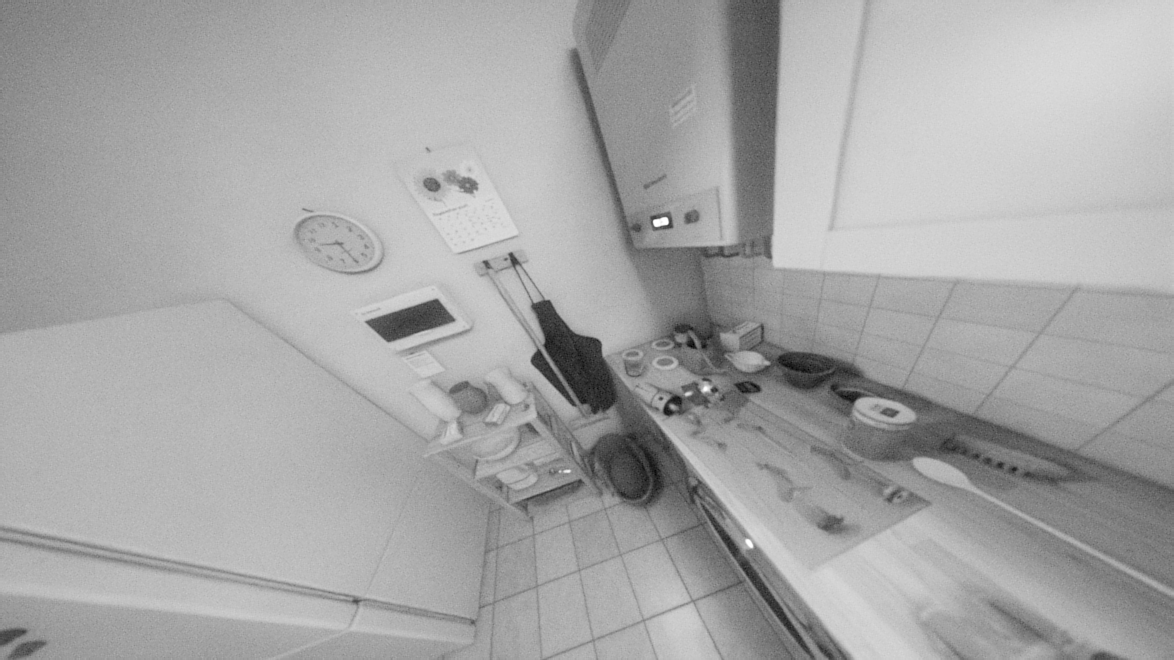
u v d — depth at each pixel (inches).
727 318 40.88
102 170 22.40
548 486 44.86
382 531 31.28
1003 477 15.89
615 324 42.41
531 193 30.20
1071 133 6.36
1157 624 10.47
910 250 9.83
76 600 14.50
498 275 34.27
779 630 29.15
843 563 14.48
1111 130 5.96
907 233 9.67
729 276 35.55
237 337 28.03
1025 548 13.16
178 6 19.13
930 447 18.47
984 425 18.78
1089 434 15.12
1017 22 6.26
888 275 19.76
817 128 10.44
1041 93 6.43
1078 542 12.67
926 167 8.64
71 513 15.44
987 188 7.81
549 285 36.51
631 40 17.34
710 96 14.47
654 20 15.13
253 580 20.63
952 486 16.18
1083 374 14.26
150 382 20.85
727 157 15.60
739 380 30.28
